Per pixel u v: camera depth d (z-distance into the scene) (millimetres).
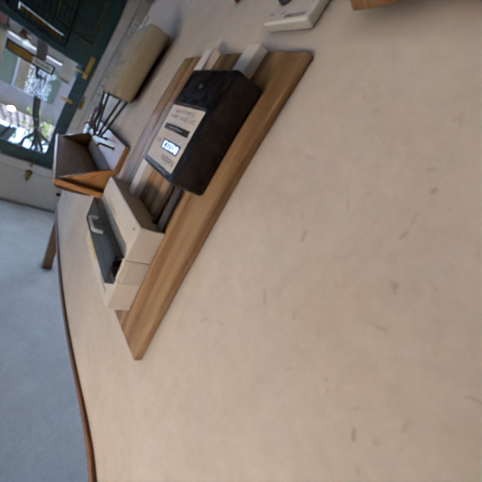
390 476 194
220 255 406
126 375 533
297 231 324
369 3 279
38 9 1737
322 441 238
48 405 1013
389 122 265
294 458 252
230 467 304
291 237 328
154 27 755
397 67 267
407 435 193
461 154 210
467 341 181
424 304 210
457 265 198
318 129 332
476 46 219
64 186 730
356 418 224
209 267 417
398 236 240
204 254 432
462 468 170
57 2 1771
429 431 184
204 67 525
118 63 926
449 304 196
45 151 2268
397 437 197
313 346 276
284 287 319
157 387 447
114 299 494
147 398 463
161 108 666
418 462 184
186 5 881
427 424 186
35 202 2432
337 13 347
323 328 274
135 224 467
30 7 1715
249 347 333
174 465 375
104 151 970
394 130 260
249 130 398
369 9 309
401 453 192
